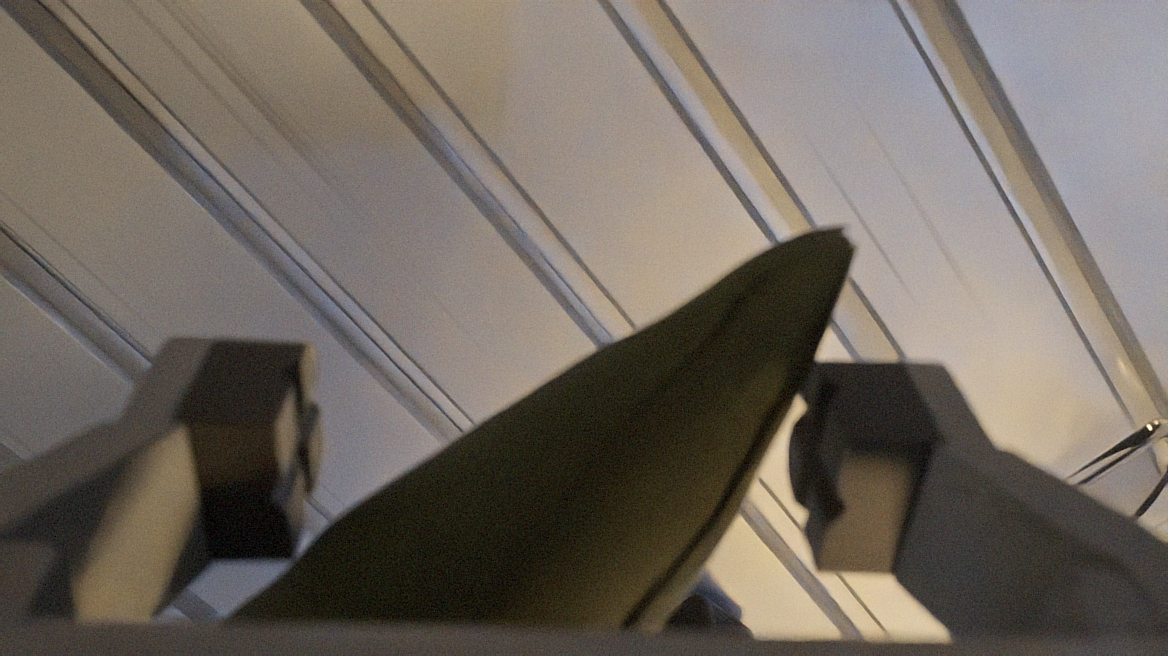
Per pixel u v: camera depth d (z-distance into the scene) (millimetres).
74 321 232
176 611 273
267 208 217
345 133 210
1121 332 246
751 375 97
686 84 220
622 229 223
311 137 210
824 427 105
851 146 216
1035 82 210
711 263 228
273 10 198
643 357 98
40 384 236
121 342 242
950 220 225
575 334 235
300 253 236
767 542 269
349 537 98
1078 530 83
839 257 102
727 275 102
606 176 217
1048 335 240
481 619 91
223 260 223
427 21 200
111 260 222
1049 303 236
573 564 92
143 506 89
